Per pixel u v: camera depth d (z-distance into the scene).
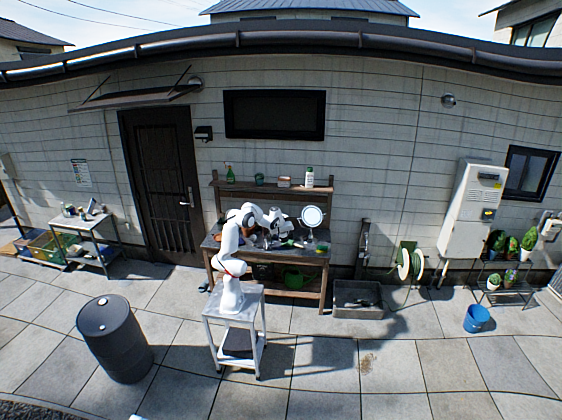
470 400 1.805
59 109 2.772
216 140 2.717
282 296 3.104
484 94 2.127
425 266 3.034
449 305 2.829
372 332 2.597
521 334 2.311
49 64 2.200
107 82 2.567
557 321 2.415
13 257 3.447
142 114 2.701
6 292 2.815
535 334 2.292
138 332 2.016
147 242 3.433
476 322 2.322
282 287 2.942
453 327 2.535
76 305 2.760
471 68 1.786
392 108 2.353
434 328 2.559
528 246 2.481
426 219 2.775
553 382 1.887
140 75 2.503
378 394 1.975
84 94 2.654
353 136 2.518
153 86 2.542
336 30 1.849
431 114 2.311
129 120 2.748
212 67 2.402
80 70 2.203
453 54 1.683
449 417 1.711
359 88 2.320
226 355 2.150
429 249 2.928
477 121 2.251
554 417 1.687
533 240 2.441
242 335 2.249
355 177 2.690
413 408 1.817
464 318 2.517
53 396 1.816
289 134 2.600
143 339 2.093
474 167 2.217
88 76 2.516
